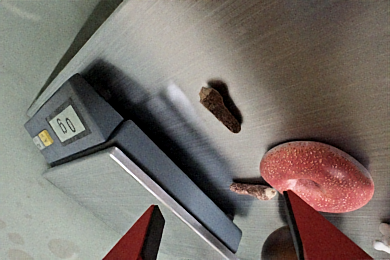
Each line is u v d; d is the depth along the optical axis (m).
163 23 0.201
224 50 0.195
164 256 0.592
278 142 0.240
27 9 0.504
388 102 0.171
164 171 0.308
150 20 0.204
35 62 0.492
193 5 0.180
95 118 0.275
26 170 0.442
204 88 0.220
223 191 0.350
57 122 0.326
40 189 0.450
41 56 0.502
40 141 0.390
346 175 0.201
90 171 0.314
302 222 0.106
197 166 0.332
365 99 0.176
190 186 0.331
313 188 0.244
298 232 0.104
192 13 0.184
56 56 0.523
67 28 0.553
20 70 0.470
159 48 0.220
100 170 0.297
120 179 0.290
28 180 0.440
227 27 0.181
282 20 0.162
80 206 0.490
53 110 0.319
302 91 0.192
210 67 0.212
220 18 0.178
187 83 0.236
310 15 0.153
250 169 0.289
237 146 0.270
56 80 0.329
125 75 0.264
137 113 0.304
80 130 0.296
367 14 0.141
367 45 0.152
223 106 0.226
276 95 0.204
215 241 0.329
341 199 0.218
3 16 0.471
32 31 0.501
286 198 0.120
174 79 0.239
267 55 0.183
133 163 0.273
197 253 0.374
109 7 0.644
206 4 0.175
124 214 0.389
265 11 0.163
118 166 0.266
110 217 0.441
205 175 0.339
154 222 0.132
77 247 0.470
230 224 0.367
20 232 0.417
